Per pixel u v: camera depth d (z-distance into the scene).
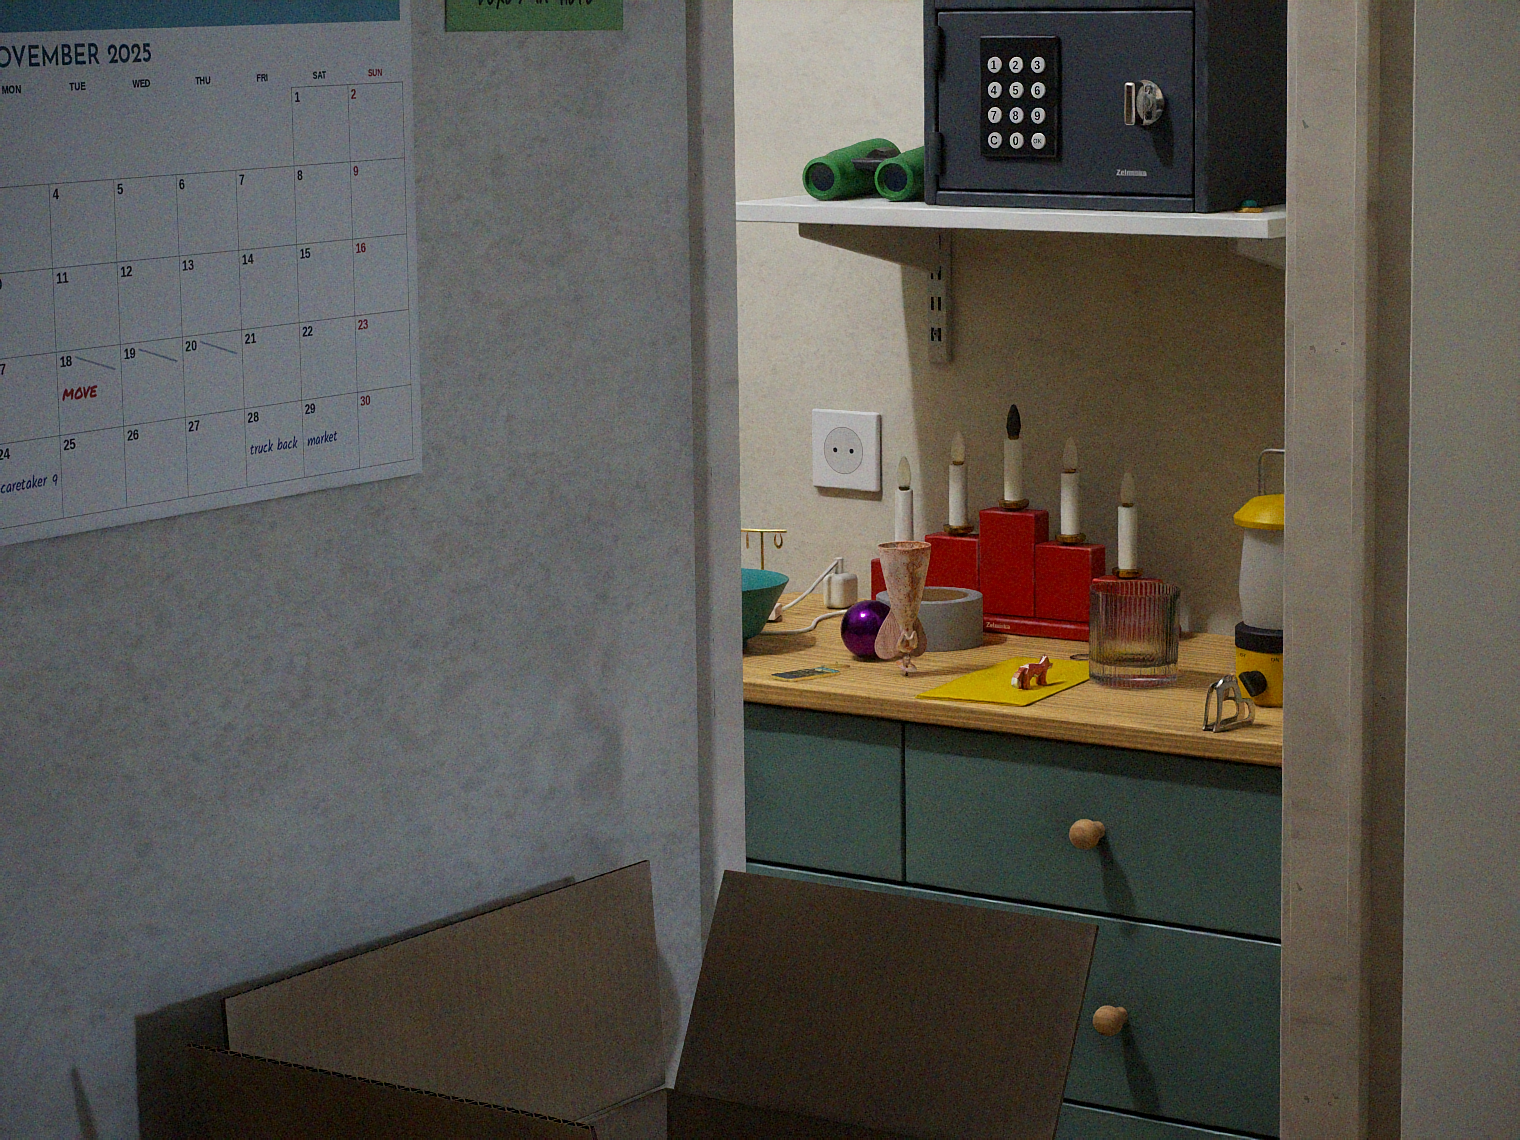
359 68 1.906
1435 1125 2.949
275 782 1.910
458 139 1.984
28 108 1.730
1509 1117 2.913
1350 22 2.925
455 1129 1.679
